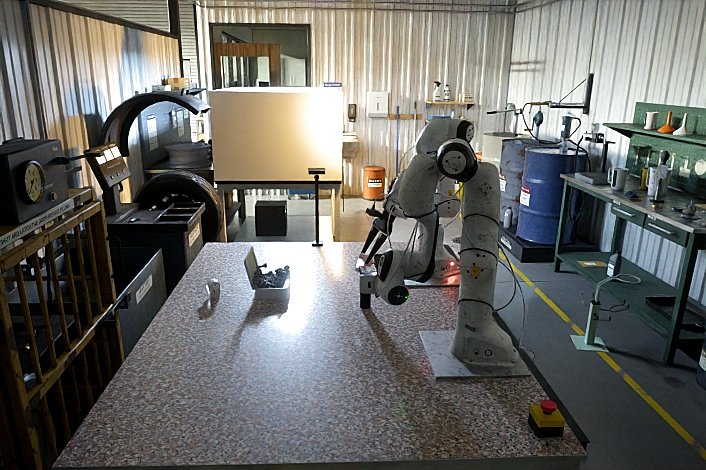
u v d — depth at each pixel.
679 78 3.942
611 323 3.782
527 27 6.762
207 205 3.663
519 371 1.631
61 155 1.762
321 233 5.042
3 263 1.360
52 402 2.120
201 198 3.647
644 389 2.980
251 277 2.161
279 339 1.833
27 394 1.507
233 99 4.041
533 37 6.583
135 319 2.550
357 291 2.246
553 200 4.926
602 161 4.401
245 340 1.823
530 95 6.655
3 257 1.379
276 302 2.129
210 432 1.352
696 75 3.762
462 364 1.669
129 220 3.199
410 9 7.013
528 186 5.064
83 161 3.386
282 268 2.500
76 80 3.262
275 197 7.512
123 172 3.322
